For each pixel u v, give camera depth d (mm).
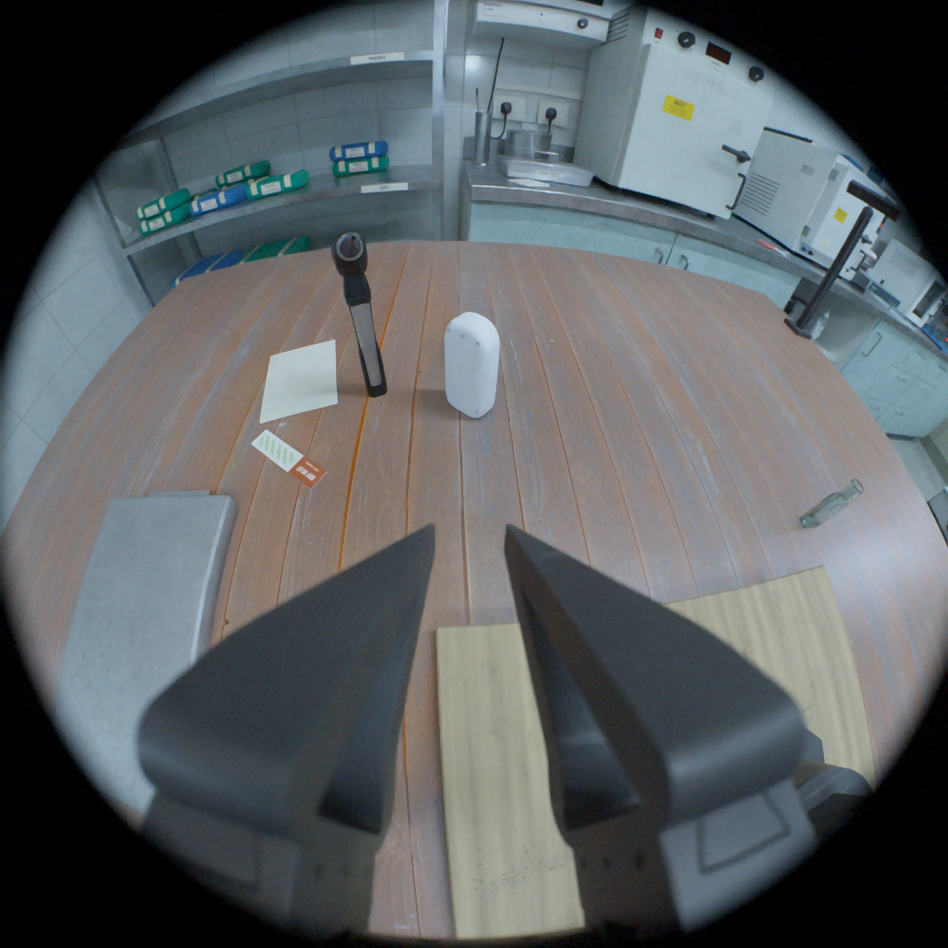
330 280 506
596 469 312
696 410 374
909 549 276
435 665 212
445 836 147
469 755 167
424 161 948
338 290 484
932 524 305
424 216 1138
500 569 254
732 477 320
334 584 55
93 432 300
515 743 173
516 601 84
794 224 737
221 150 722
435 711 195
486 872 124
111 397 338
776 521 292
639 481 308
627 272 602
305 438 312
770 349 505
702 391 397
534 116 822
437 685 205
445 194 1069
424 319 436
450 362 297
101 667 151
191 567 212
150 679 159
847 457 363
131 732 132
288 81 450
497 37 568
